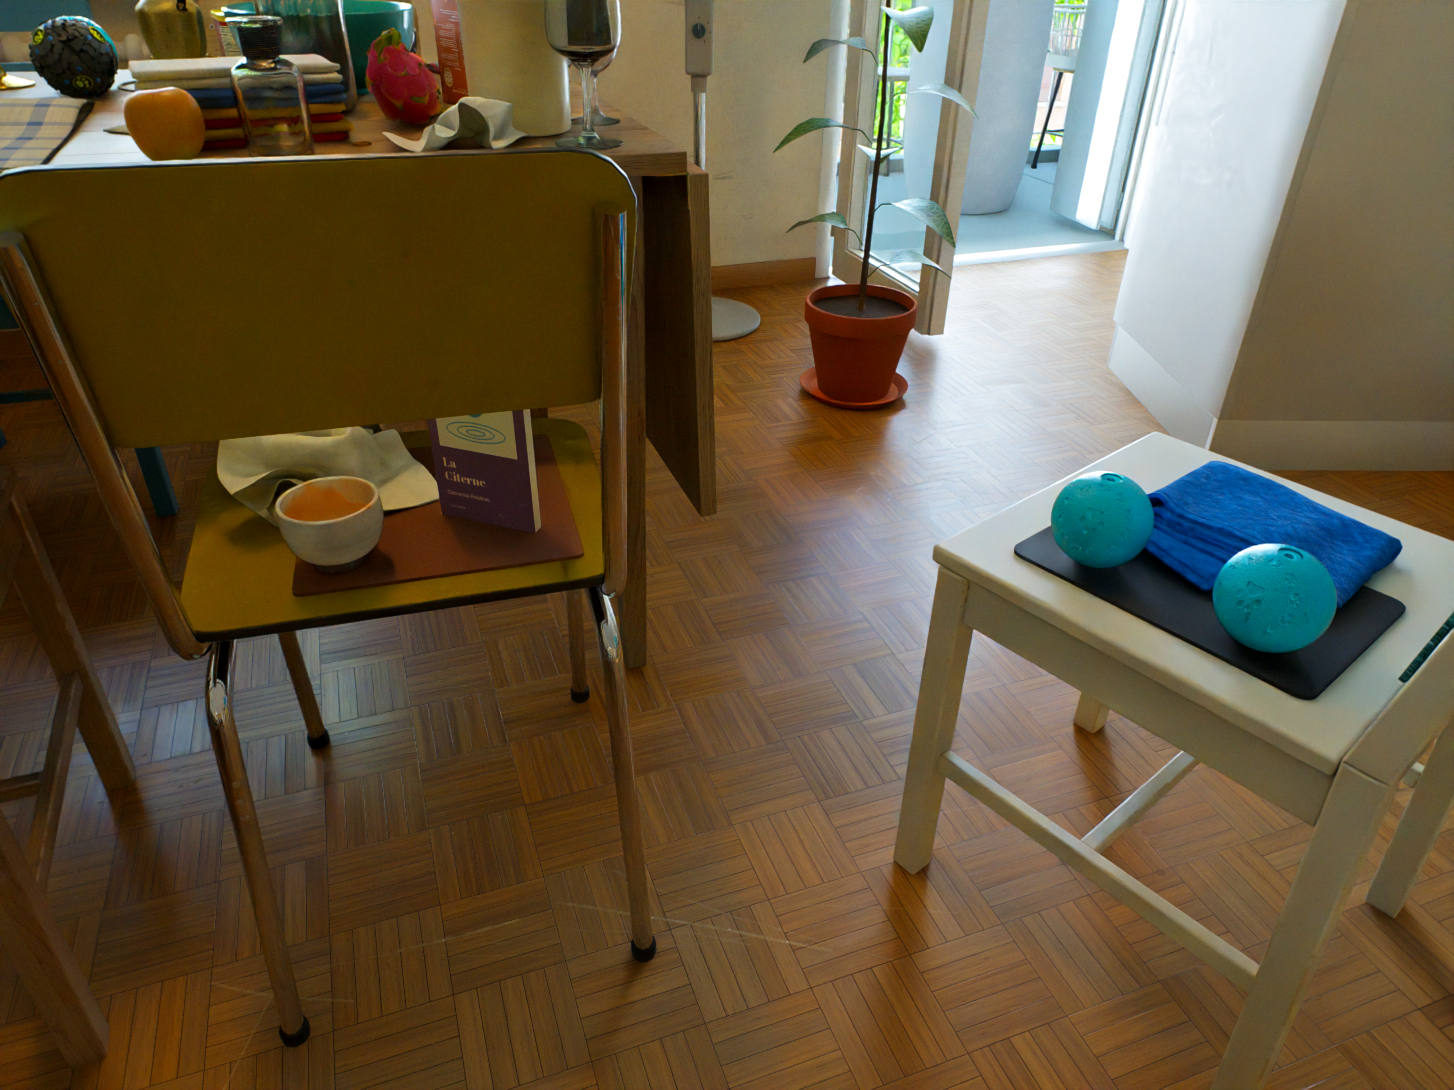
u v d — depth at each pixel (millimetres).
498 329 719
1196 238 2124
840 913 1143
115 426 688
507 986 1057
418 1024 1019
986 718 1428
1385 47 1672
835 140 2970
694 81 2471
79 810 1253
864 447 2161
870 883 1179
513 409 768
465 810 1264
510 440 924
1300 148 1758
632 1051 999
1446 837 1255
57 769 1048
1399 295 1904
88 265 613
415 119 1184
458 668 1502
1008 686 1489
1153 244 2324
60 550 1758
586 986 1059
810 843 1229
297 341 683
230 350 674
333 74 1066
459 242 668
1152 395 2329
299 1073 974
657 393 1436
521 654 1533
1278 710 776
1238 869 1206
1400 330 1942
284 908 1135
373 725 1393
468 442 941
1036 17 3549
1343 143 1753
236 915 1126
